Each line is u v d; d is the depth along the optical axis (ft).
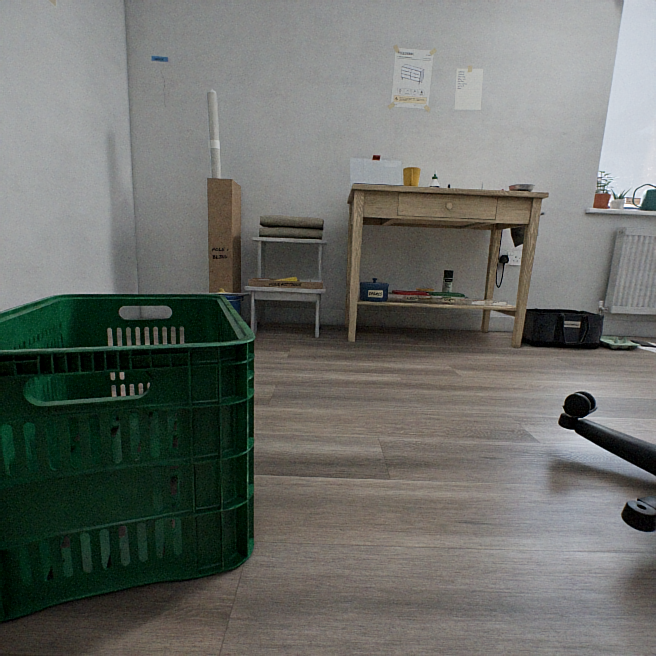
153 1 6.511
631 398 3.898
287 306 7.512
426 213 5.715
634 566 1.675
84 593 1.413
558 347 6.265
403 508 2.024
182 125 6.889
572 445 2.814
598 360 5.477
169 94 6.791
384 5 6.517
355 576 1.575
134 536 1.443
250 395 1.523
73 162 5.409
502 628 1.368
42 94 4.761
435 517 1.962
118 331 6.158
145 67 6.708
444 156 6.980
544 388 4.118
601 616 1.426
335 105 6.822
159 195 7.120
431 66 6.694
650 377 4.698
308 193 7.109
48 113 4.880
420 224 6.969
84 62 5.542
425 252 7.308
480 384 4.172
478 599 1.485
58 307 2.551
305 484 2.206
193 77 6.738
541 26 6.570
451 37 6.608
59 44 5.013
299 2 6.512
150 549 1.474
